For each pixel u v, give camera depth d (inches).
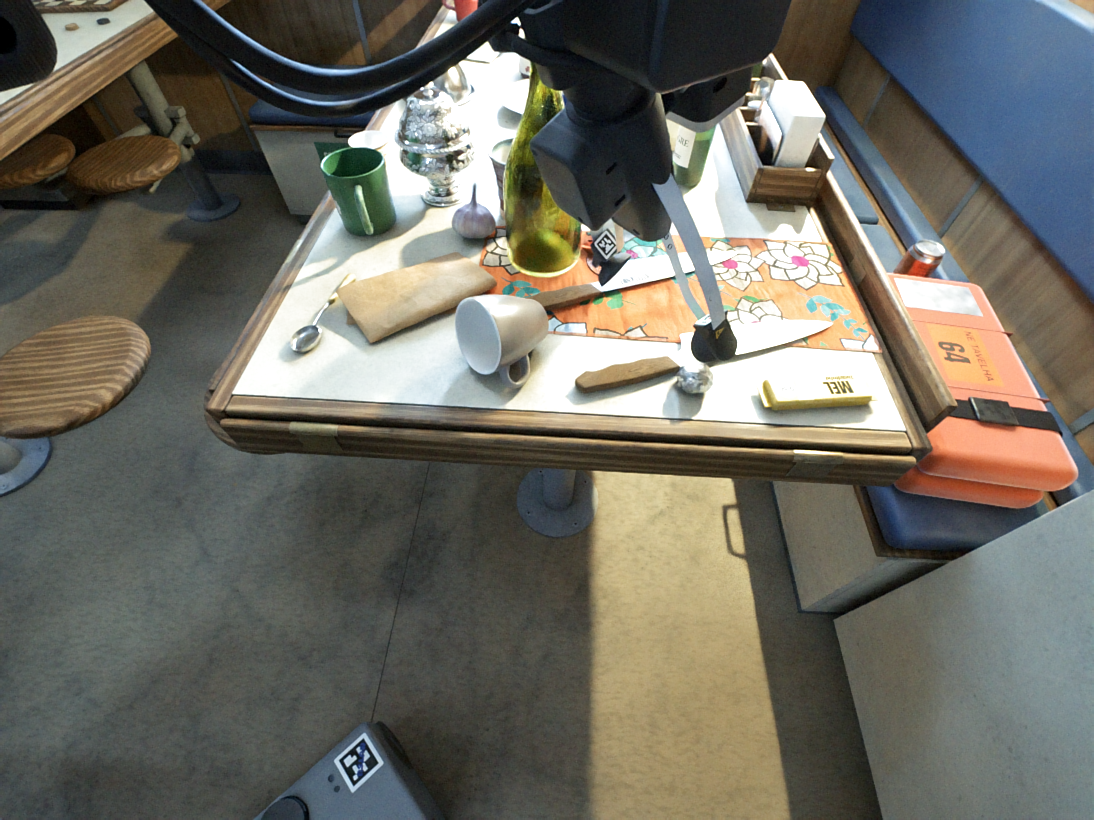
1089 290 32.08
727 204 28.98
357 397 20.05
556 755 37.02
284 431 19.53
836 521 37.05
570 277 24.68
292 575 44.66
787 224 27.90
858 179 57.70
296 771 36.05
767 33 7.31
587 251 25.76
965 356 31.72
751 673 40.56
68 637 41.01
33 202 77.58
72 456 51.49
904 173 54.07
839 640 38.88
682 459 19.56
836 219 27.32
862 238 24.95
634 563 45.94
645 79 6.73
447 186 28.03
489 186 29.66
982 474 27.59
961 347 32.20
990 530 29.57
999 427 28.40
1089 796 19.80
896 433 19.48
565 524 47.60
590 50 7.24
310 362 21.12
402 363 21.17
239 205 79.44
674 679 40.23
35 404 33.94
